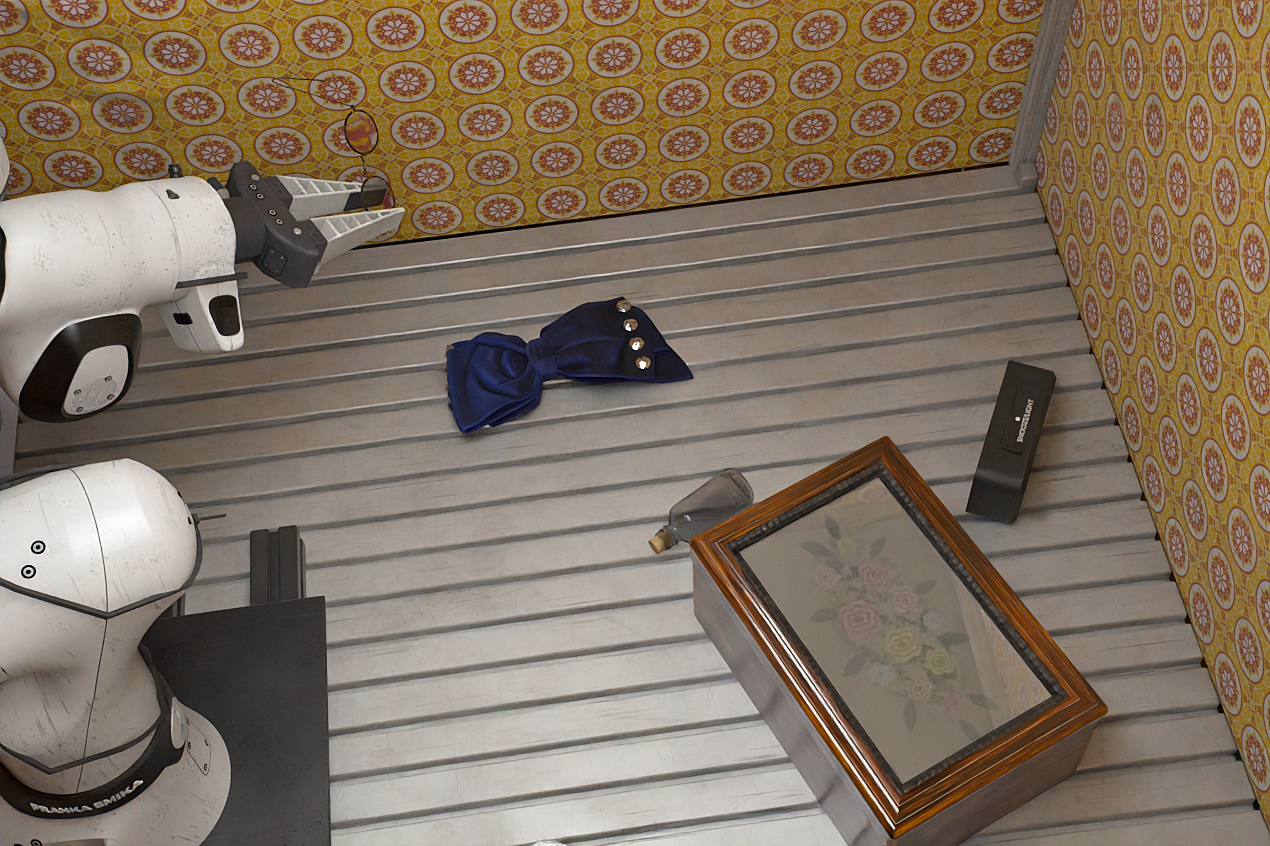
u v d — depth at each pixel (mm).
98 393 1225
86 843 1226
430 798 1359
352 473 1531
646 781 1367
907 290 1619
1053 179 1625
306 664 1378
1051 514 1478
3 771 1193
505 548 1482
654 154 1621
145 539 1022
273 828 1304
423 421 1559
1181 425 1376
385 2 1423
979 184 1687
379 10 1429
